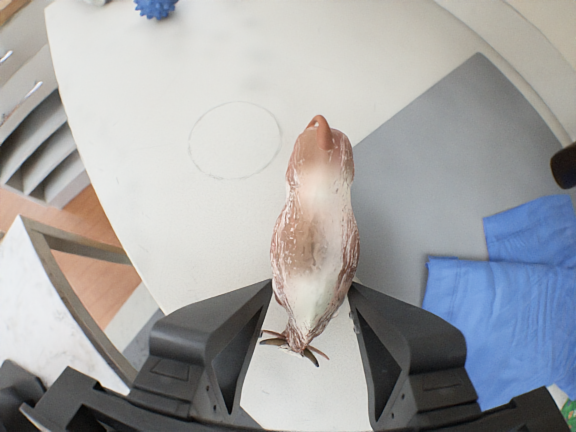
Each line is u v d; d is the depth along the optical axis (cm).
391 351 7.3
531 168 20.7
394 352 7.1
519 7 18.9
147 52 23.6
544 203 19.5
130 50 23.9
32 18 34.2
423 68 23.6
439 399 5.0
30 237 26.3
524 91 24.2
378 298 10.3
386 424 6.7
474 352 15.9
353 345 16.8
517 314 15.3
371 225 18.7
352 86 22.3
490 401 14.6
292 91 22.0
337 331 17.0
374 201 19.2
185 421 5.1
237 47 23.5
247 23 24.7
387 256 18.1
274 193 19.5
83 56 24.1
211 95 21.8
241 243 18.5
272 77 22.4
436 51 24.6
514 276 15.9
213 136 20.7
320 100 21.8
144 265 17.9
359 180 19.6
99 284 98.1
